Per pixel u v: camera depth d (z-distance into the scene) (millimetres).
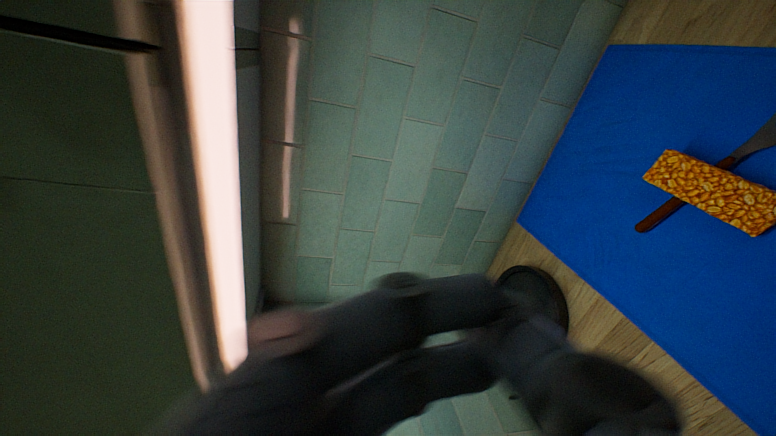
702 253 323
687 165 316
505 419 517
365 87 432
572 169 499
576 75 476
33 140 134
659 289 360
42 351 215
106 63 123
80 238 165
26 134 132
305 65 403
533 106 493
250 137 379
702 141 331
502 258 657
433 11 393
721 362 299
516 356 66
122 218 163
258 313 545
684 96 351
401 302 70
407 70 429
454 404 522
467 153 521
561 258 504
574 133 501
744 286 288
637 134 401
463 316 74
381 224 574
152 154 149
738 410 284
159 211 164
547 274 525
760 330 275
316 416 56
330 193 518
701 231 326
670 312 347
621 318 402
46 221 156
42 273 180
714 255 312
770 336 268
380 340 63
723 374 297
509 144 526
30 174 142
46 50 117
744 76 300
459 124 488
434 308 73
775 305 267
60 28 140
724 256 305
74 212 156
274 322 59
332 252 591
